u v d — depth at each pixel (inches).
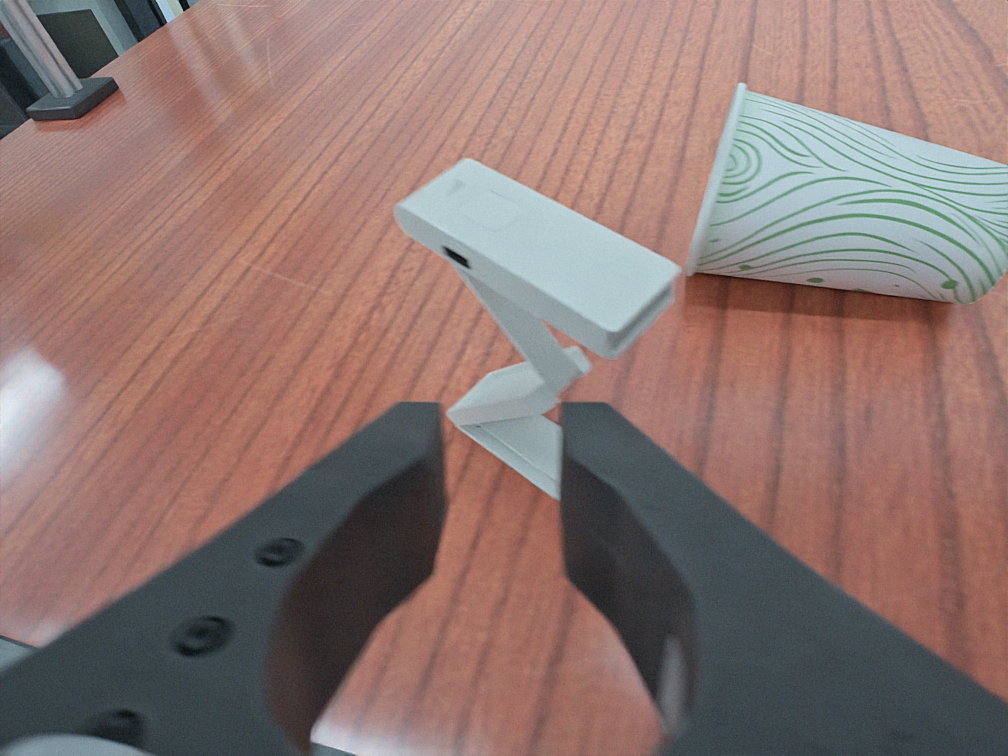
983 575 6.79
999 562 6.85
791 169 8.23
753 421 8.59
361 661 7.24
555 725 6.49
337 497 3.30
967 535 7.11
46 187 17.22
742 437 8.45
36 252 14.84
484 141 14.95
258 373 10.76
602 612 3.76
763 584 2.61
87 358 11.78
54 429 10.62
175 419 10.33
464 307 11.07
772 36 16.48
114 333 12.17
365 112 17.07
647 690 3.22
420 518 3.84
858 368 8.91
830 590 2.57
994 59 14.08
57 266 14.24
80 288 13.45
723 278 10.56
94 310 12.81
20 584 8.63
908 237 8.17
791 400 8.73
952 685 2.10
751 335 9.63
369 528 3.42
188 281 12.96
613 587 3.57
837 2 17.37
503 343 10.33
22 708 2.06
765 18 17.31
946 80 13.76
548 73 16.95
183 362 11.26
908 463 7.82
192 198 15.35
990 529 7.11
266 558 2.81
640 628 3.23
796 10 17.39
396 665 7.15
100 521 9.16
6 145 19.93
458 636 7.26
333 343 10.97
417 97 17.19
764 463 8.14
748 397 8.87
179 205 15.22
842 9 17.01
